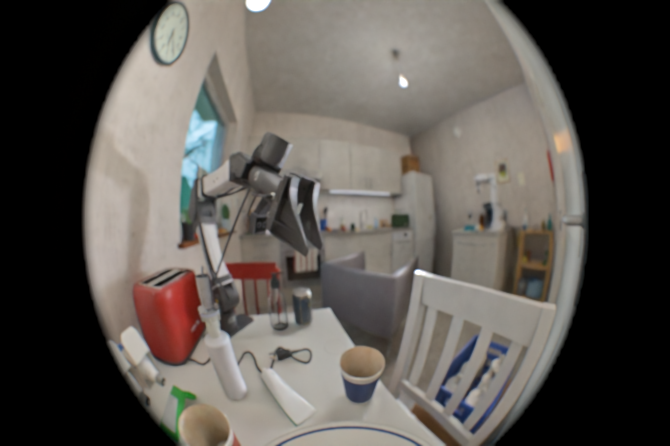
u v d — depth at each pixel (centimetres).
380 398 22.0
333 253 225.9
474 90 147.7
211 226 42.8
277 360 33.1
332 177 252.4
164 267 40.6
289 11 81.4
